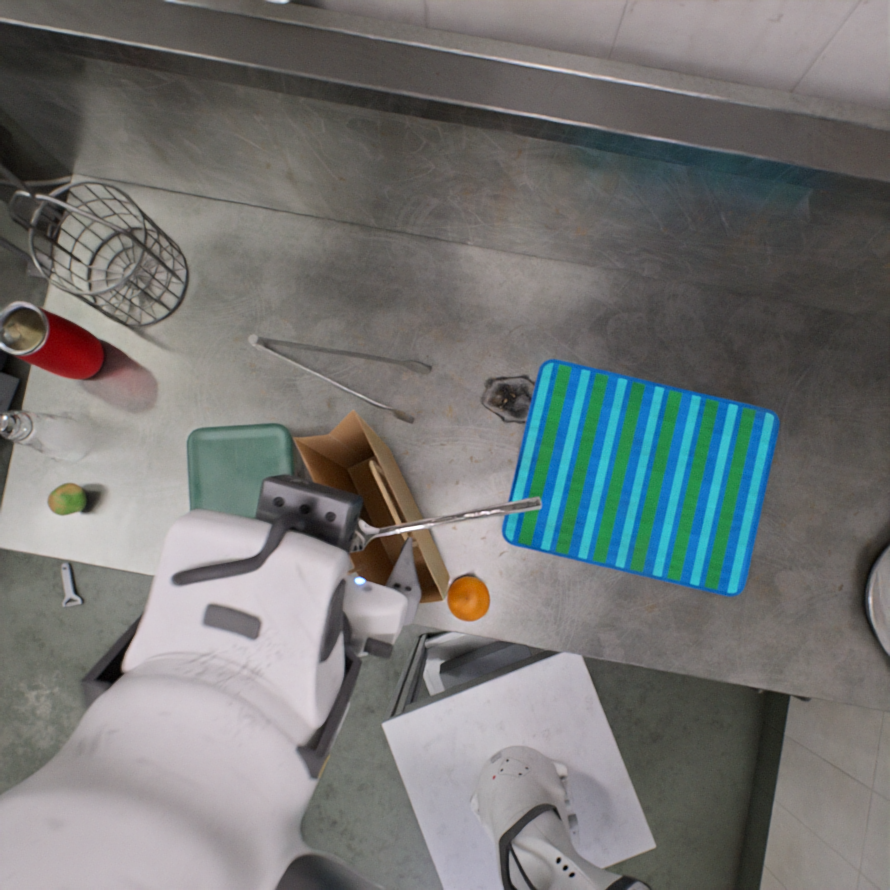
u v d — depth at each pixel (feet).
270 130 2.029
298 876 0.465
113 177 2.561
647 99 1.546
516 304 2.573
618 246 2.368
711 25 1.461
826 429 2.554
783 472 2.546
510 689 2.753
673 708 4.968
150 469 2.540
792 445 2.550
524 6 1.502
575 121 1.544
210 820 0.427
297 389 2.556
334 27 1.553
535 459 2.531
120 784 0.409
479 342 2.566
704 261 2.362
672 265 2.439
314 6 1.619
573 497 2.525
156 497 2.535
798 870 4.186
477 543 2.530
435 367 2.561
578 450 2.533
